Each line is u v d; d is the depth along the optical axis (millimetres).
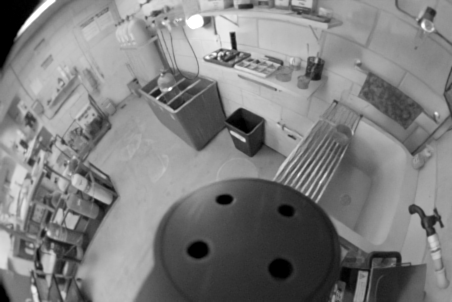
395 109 553
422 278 208
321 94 864
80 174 1016
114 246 1203
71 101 1237
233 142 1622
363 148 846
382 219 593
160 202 1450
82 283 887
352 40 506
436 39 237
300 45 680
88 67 1222
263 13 458
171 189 1513
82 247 1081
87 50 990
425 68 368
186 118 1271
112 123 2030
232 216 52
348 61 605
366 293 229
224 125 1794
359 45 506
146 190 1502
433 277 246
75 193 930
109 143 1825
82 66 1096
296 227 51
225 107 1630
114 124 2011
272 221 52
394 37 370
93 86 1480
